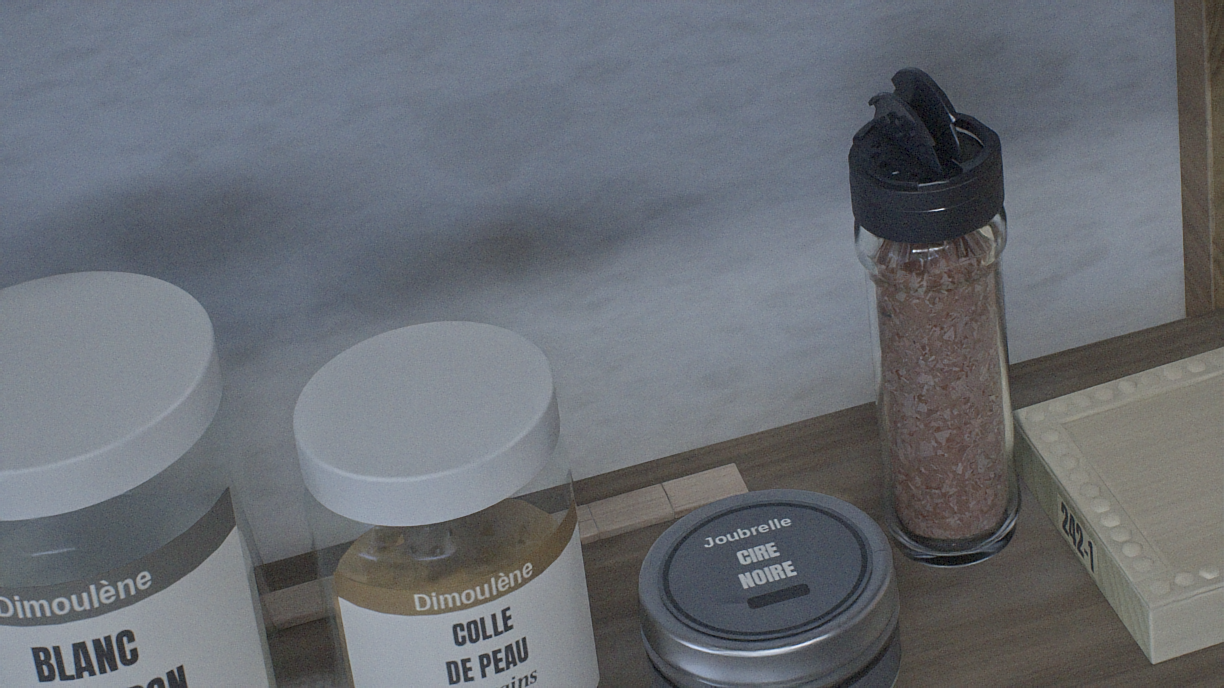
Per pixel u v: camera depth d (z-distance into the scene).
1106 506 0.992
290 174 1.038
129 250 1.036
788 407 1.121
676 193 1.074
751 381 1.112
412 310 1.069
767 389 1.115
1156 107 1.103
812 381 1.118
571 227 1.070
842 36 1.063
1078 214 1.114
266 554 1.097
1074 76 1.090
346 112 1.033
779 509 0.988
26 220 1.023
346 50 1.024
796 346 1.111
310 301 1.059
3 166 1.013
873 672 0.954
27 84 1.003
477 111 1.044
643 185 1.070
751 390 1.114
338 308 1.063
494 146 1.051
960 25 1.072
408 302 1.068
